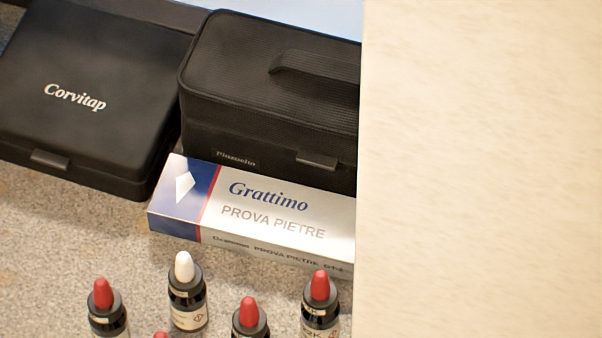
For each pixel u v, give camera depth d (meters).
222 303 1.187
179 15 1.292
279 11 1.272
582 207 0.590
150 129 1.210
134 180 1.205
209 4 1.292
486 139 0.578
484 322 0.677
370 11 0.544
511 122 0.565
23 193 1.238
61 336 1.174
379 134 0.597
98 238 1.216
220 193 1.198
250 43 1.193
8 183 1.242
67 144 1.204
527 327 0.668
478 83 0.554
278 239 1.178
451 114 0.573
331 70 1.162
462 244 0.636
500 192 0.600
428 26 0.540
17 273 1.202
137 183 1.209
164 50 1.248
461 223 0.625
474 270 0.648
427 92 0.568
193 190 1.200
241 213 1.189
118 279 1.198
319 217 1.187
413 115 0.581
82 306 1.187
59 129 1.211
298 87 1.173
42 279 1.199
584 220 0.596
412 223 0.636
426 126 0.584
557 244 0.614
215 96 1.168
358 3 1.235
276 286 1.194
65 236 1.218
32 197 1.236
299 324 1.178
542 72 0.538
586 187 0.580
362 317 0.708
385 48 0.557
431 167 0.602
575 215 0.595
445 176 0.604
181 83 1.172
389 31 0.549
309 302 1.119
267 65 1.182
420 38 0.546
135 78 1.234
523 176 0.587
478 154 0.586
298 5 1.259
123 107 1.221
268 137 1.184
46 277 1.200
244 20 1.206
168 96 1.225
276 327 1.177
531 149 0.573
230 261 1.205
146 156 1.199
